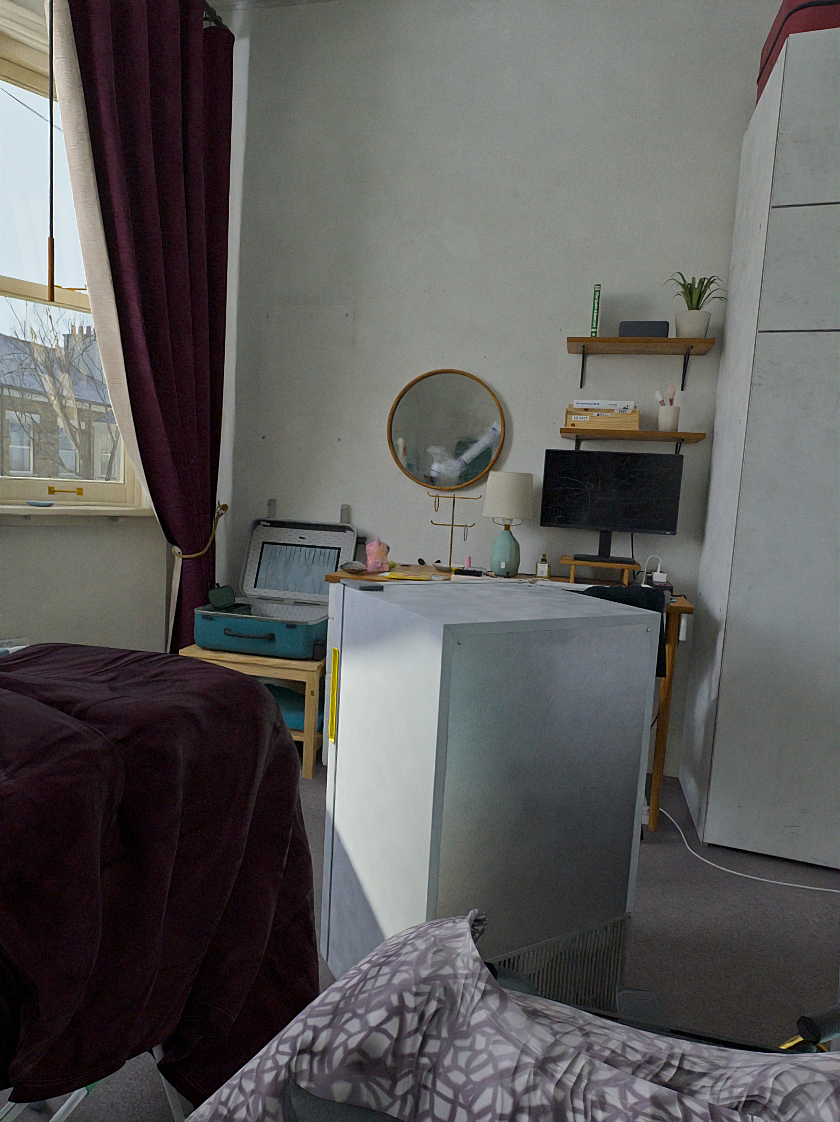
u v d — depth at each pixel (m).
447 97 2.702
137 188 2.291
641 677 1.316
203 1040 0.939
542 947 1.274
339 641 1.461
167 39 2.338
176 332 2.536
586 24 2.569
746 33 2.456
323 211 2.853
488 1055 0.247
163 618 2.915
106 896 0.667
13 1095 0.582
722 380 2.475
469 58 2.671
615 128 2.579
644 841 2.196
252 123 2.885
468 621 1.122
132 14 2.166
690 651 2.692
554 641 1.202
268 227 2.911
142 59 2.202
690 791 2.447
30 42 2.365
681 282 2.578
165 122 2.382
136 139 2.245
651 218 2.580
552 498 2.607
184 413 2.614
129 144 2.262
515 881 1.225
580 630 1.228
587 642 1.239
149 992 0.685
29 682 0.822
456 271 2.756
